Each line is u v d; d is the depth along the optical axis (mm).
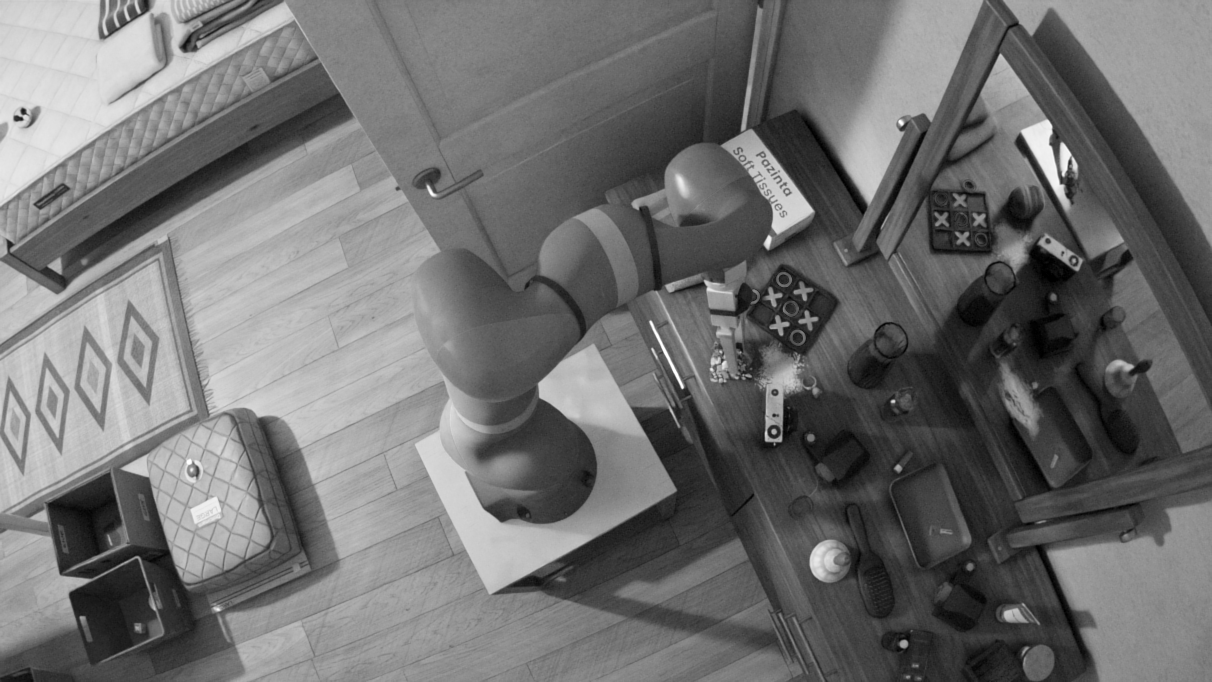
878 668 1407
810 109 1755
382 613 2338
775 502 1524
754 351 1587
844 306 1631
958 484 1501
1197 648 968
